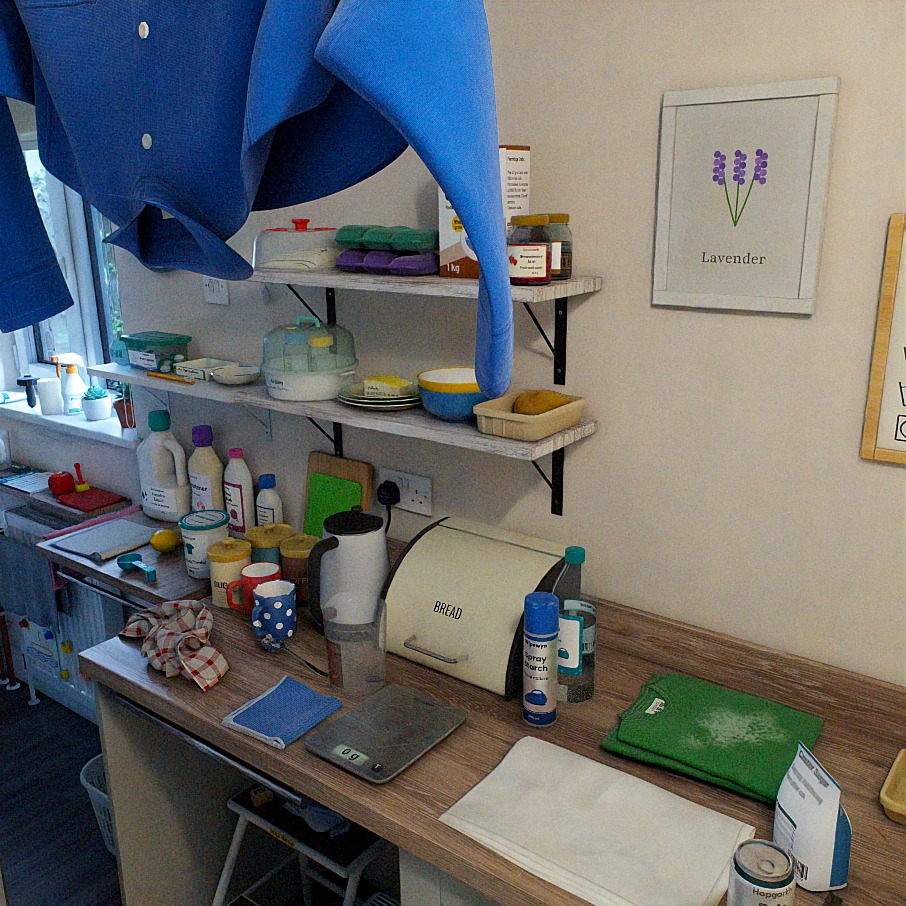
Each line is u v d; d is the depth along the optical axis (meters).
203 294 2.202
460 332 1.748
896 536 1.343
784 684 1.488
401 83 0.476
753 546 1.483
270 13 0.514
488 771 1.337
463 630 1.570
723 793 1.285
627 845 1.177
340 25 0.485
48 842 2.523
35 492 2.688
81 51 0.662
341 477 2.011
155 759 1.864
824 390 1.355
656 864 1.144
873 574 1.376
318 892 2.324
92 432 2.603
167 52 0.610
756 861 0.954
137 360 2.215
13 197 0.814
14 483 2.751
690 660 1.586
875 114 1.231
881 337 1.275
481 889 1.160
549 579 1.558
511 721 1.461
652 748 1.347
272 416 2.152
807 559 1.433
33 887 2.364
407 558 1.700
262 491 2.159
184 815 1.953
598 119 1.473
